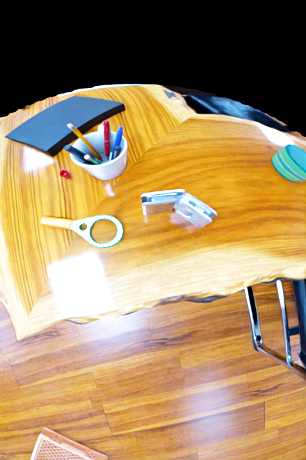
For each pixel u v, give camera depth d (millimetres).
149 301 466
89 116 271
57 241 428
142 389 1381
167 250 430
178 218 406
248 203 380
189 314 1227
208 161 350
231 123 286
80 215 408
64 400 1426
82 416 1459
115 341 1292
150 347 1296
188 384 1360
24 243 428
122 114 299
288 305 1173
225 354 1291
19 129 266
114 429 1481
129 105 281
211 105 421
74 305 473
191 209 325
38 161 354
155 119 306
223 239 415
